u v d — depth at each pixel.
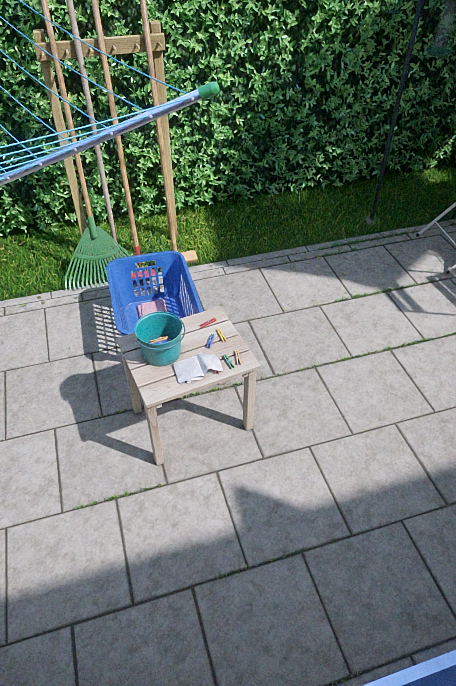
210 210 3.384
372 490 2.018
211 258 3.029
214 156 3.252
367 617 1.698
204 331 2.025
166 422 2.234
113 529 1.901
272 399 2.327
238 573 1.794
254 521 1.926
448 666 0.453
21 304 2.767
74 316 2.701
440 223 3.342
